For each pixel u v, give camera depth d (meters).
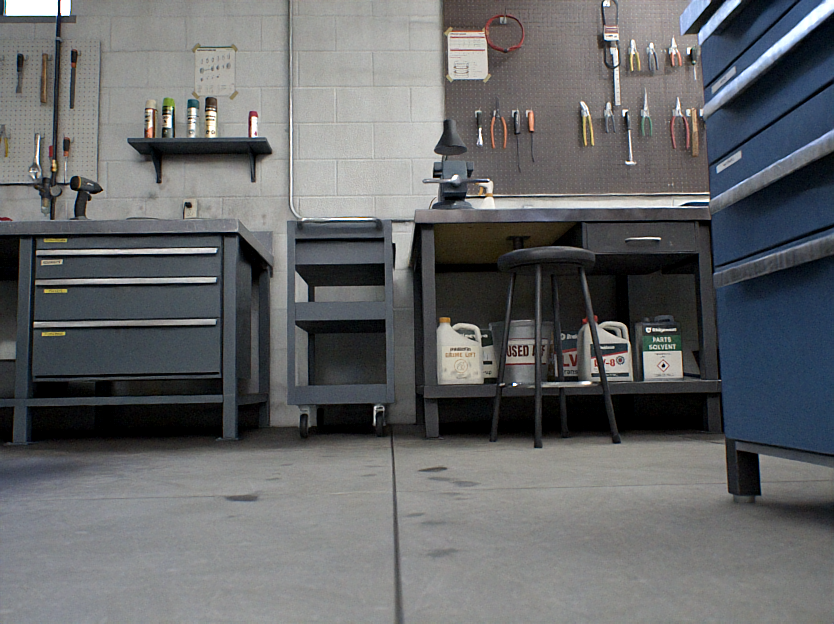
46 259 2.919
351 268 3.090
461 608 0.681
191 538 1.020
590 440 2.531
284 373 3.778
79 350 2.887
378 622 0.646
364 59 3.967
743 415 1.154
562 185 3.915
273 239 3.828
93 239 2.934
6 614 0.690
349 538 1.000
